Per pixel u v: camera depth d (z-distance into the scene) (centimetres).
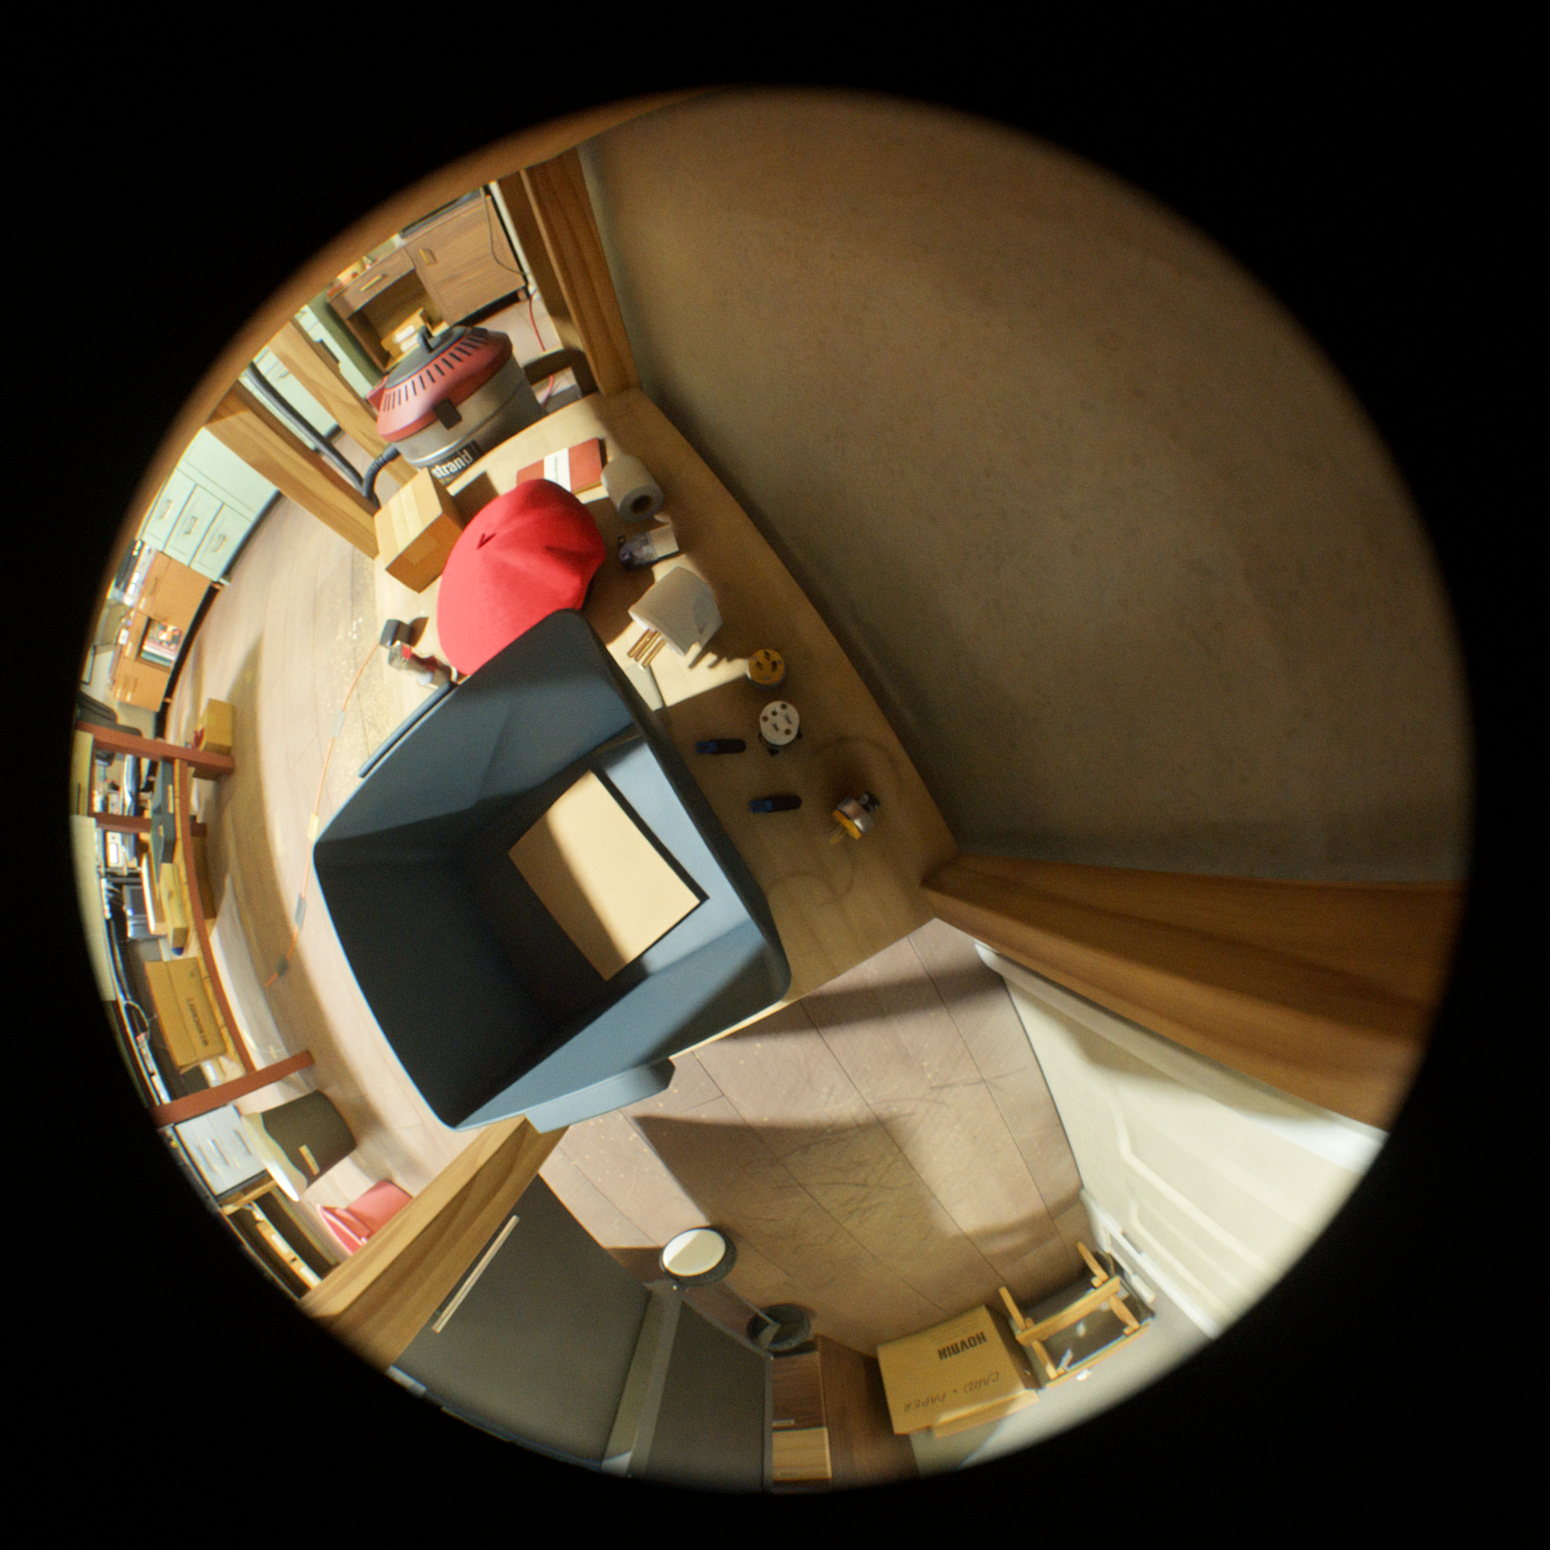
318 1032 57.7
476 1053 29.4
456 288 53.3
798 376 24.9
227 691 67.0
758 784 45.2
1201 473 7.3
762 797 45.1
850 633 50.3
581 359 62.2
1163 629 13.5
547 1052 32.3
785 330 21.2
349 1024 58.6
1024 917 23.9
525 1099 22.8
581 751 43.4
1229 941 9.6
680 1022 25.4
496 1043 32.5
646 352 45.7
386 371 70.1
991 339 10.8
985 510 20.0
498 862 43.8
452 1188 16.7
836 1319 51.2
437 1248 10.3
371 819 26.8
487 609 35.8
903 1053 60.0
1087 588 16.7
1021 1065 59.4
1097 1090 38.6
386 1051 58.3
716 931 43.4
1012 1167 56.9
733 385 34.0
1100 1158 42.3
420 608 47.6
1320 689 6.4
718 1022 22.6
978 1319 44.5
